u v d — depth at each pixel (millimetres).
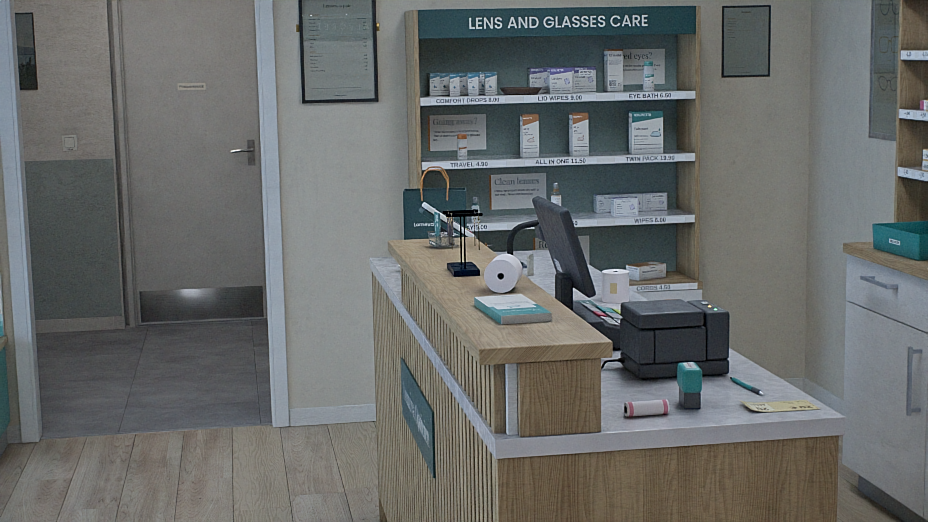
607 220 5840
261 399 6483
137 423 6104
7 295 5739
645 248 6152
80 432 5977
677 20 5768
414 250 3604
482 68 5916
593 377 2471
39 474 5391
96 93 7984
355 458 5525
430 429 3294
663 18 5756
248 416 6187
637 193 6062
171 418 6177
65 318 8136
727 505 2550
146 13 8021
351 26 5813
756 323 6310
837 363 6030
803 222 6278
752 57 6123
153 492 5145
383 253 5977
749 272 6269
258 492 5122
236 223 8280
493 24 5642
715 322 2865
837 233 5972
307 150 5859
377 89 5854
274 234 5875
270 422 6079
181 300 8289
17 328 5753
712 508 2545
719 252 6231
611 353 2465
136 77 8063
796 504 2573
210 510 4932
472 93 5721
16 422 5819
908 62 4799
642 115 5861
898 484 4569
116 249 8128
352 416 6045
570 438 2475
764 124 6180
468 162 5706
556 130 6008
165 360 7338
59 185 8022
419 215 4451
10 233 5694
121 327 8198
